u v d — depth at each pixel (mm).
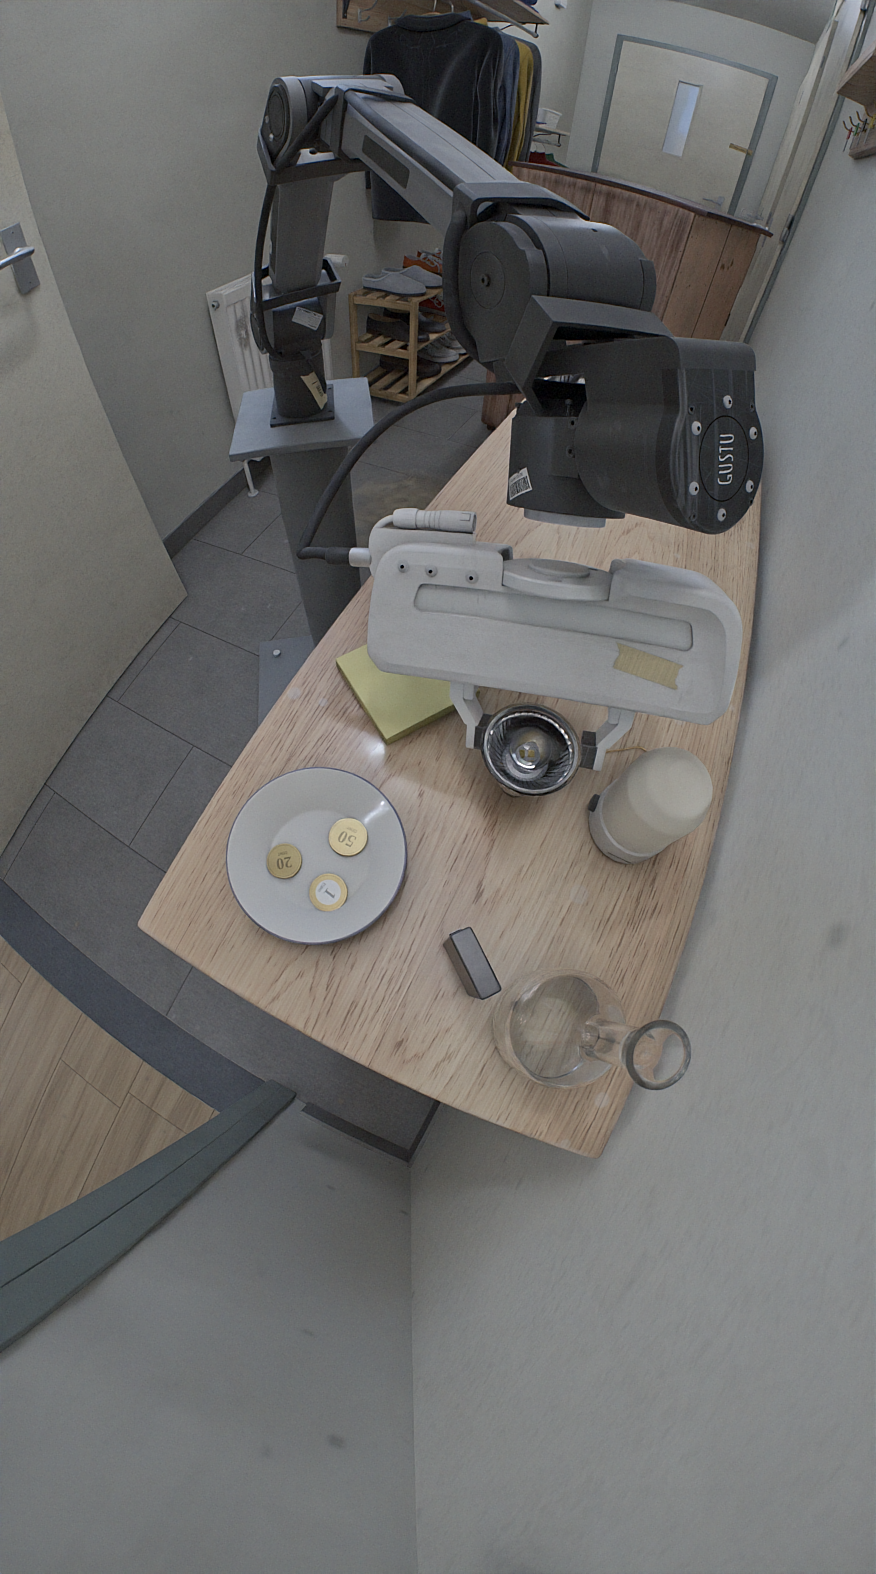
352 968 290
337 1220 496
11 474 686
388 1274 410
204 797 1153
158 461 1203
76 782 1144
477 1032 279
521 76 685
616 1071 271
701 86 1121
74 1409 90
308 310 412
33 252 411
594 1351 139
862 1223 86
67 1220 243
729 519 164
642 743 361
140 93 369
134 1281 231
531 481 206
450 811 333
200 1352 191
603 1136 254
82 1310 172
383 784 338
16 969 940
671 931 307
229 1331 227
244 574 1436
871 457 270
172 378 1068
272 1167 564
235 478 1535
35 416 663
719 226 751
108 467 900
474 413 1875
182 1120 856
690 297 957
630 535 454
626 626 239
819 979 179
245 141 667
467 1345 227
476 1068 270
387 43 559
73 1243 223
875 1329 53
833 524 321
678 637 234
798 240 636
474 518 250
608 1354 131
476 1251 332
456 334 183
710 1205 156
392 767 343
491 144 849
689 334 1099
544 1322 187
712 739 367
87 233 574
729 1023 229
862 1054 132
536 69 690
